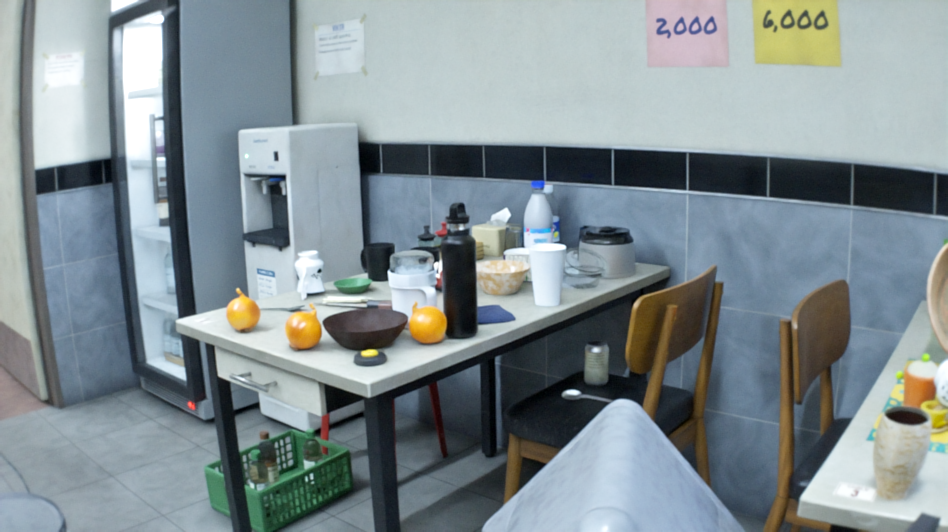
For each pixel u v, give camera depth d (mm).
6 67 2995
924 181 1757
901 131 1782
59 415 3120
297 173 2788
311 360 1532
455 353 1580
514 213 2642
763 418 2183
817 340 1691
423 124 2842
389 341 1591
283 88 3180
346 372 1460
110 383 3409
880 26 1755
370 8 2912
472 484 2584
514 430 2003
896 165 1801
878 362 1924
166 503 2413
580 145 2427
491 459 2770
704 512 906
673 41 2167
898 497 858
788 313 2085
